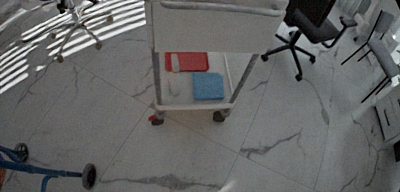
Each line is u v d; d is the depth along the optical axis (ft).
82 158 3.482
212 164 3.673
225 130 4.012
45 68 4.375
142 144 3.748
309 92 4.645
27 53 4.584
